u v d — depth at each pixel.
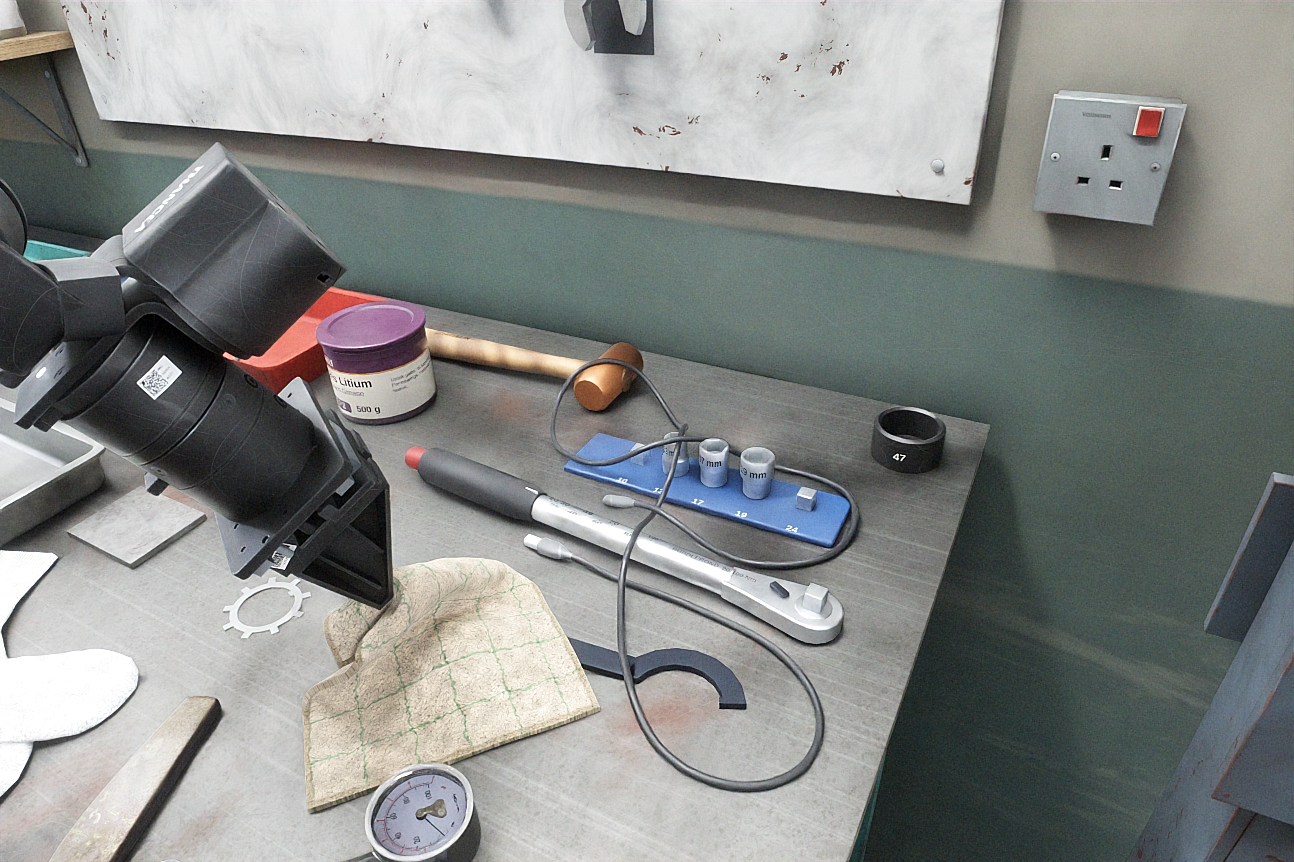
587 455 0.723
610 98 0.763
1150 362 0.667
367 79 0.888
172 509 0.678
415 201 0.968
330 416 0.434
